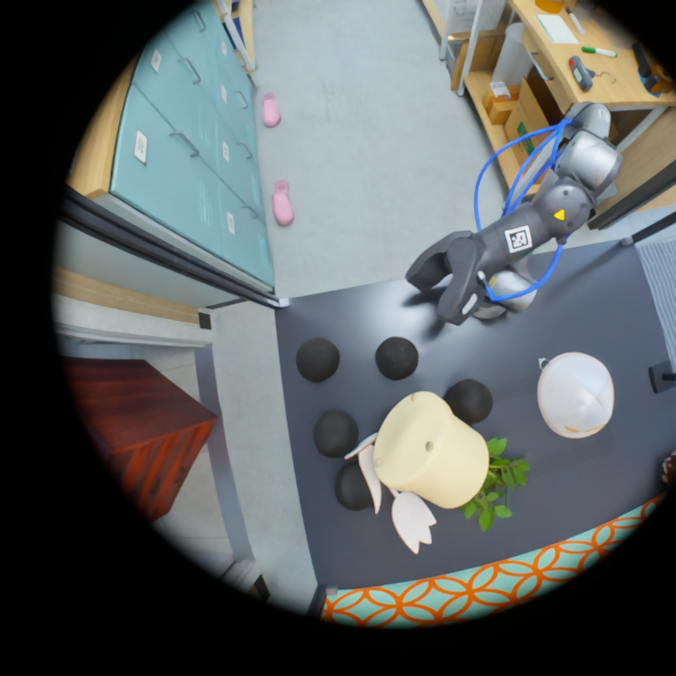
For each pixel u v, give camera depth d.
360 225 1.475
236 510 1.170
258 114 1.634
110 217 0.217
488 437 0.568
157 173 0.637
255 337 1.348
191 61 0.871
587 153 0.358
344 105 1.644
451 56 1.570
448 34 1.557
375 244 1.452
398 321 0.620
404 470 0.383
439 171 1.545
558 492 0.541
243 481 1.203
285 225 1.464
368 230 1.469
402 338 0.565
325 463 0.556
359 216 1.486
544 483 0.546
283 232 1.465
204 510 1.167
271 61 1.734
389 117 1.624
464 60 1.456
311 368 0.533
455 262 0.428
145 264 0.776
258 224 1.282
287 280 1.410
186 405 1.182
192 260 0.335
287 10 1.860
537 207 0.394
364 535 0.525
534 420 0.575
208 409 1.266
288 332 0.614
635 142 1.065
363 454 0.518
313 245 1.450
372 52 1.745
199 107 0.902
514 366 0.599
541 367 0.599
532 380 0.593
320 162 1.556
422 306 0.627
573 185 0.374
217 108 1.053
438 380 0.593
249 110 1.464
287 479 1.209
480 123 1.618
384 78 1.692
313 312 0.623
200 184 0.836
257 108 1.645
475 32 1.265
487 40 1.358
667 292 1.407
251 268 1.102
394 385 0.591
